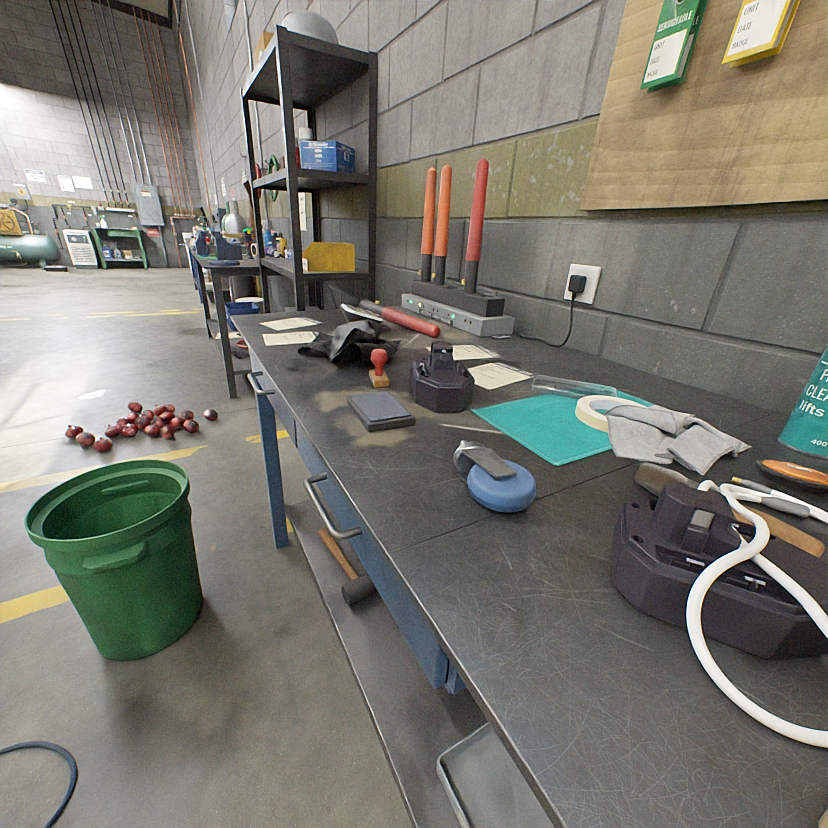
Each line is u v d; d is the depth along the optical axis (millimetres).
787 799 220
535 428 598
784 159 630
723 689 254
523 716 244
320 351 866
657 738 238
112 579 1004
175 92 8946
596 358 956
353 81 1831
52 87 8127
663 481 438
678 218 783
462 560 356
